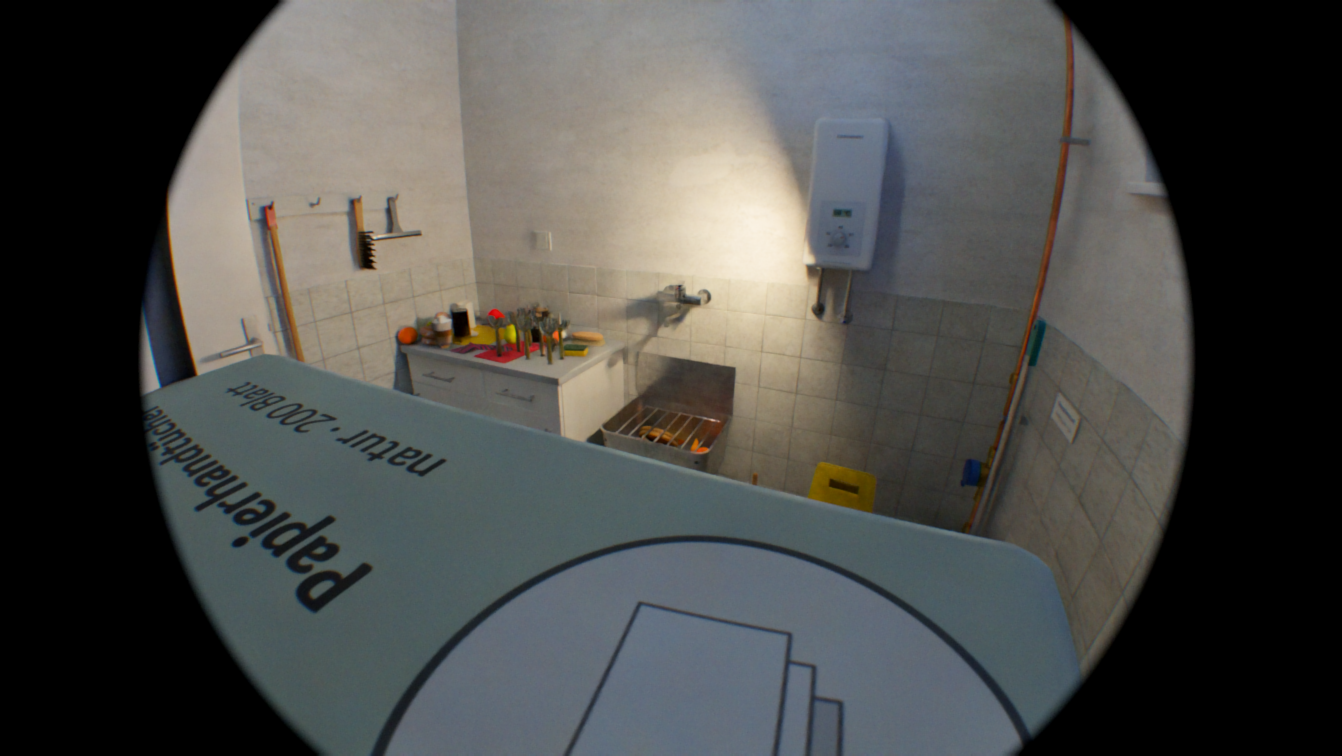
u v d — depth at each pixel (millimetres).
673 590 65
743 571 69
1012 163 1295
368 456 96
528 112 1916
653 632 58
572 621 60
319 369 147
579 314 2125
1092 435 888
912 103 1359
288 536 71
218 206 1109
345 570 65
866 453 1772
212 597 55
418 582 64
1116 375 833
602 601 63
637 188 1826
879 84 1380
